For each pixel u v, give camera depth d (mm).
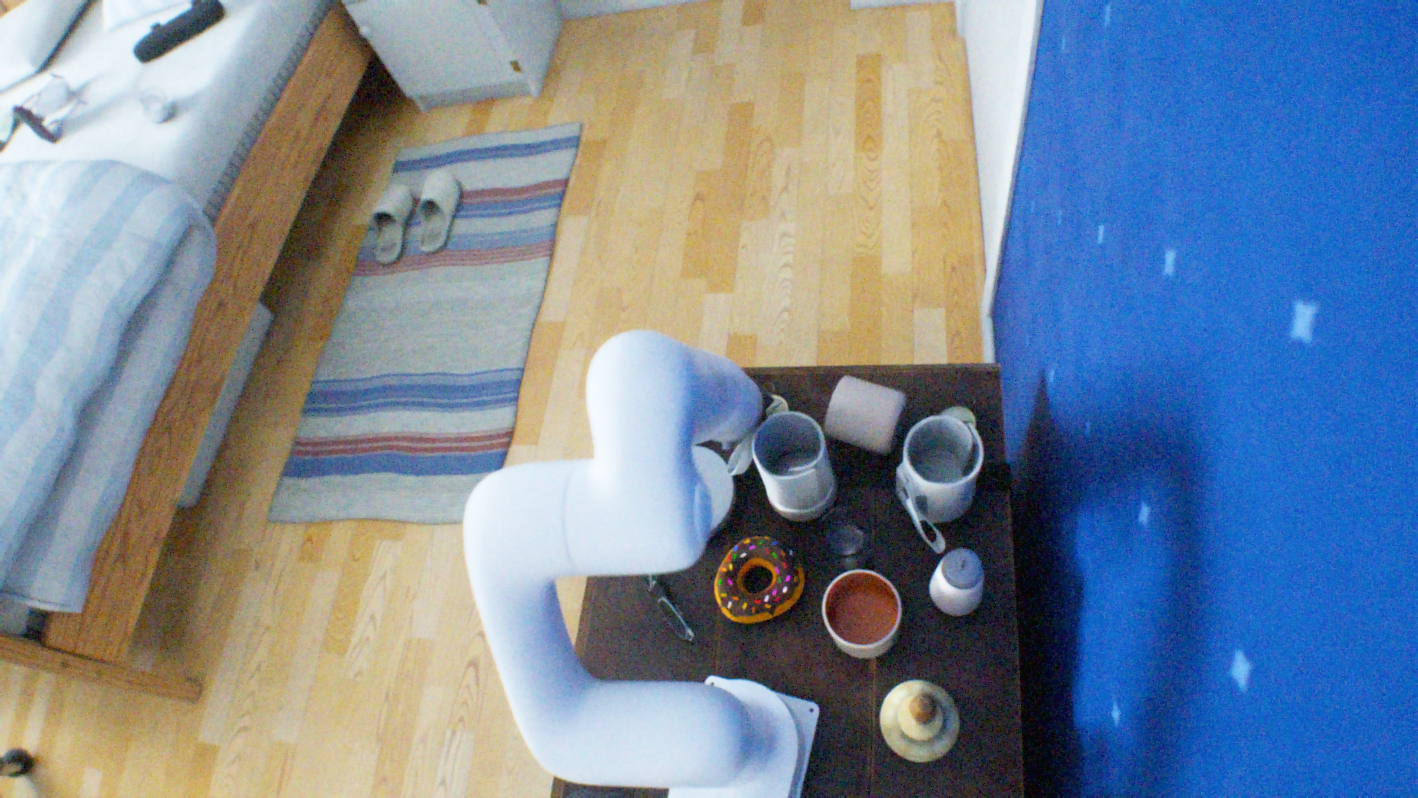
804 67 1989
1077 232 753
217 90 1592
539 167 1996
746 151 1888
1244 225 372
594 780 567
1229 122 382
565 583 1462
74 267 1242
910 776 756
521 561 493
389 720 1403
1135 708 554
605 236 1850
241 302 1641
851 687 807
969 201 1688
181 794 1406
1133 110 551
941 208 1694
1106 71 619
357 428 1725
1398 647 240
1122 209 593
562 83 2155
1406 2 220
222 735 1450
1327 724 285
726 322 1666
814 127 1881
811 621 846
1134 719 555
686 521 476
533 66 2113
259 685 1485
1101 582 667
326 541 1610
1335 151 281
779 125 1907
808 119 1898
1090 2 655
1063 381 831
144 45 1690
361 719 1413
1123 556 600
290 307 1964
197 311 1523
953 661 799
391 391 1753
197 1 1742
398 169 2113
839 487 911
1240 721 370
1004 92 1252
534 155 2023
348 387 1784
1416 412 235
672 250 1789
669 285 1743
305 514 1641
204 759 1433
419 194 2048
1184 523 465
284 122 1749
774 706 742
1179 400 475
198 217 1426
